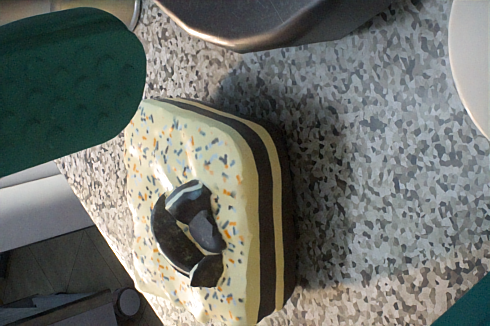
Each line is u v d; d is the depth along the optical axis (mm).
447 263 279
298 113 321
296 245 330
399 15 277
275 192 312
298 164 325
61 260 2362
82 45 109
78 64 109
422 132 278
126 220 424
